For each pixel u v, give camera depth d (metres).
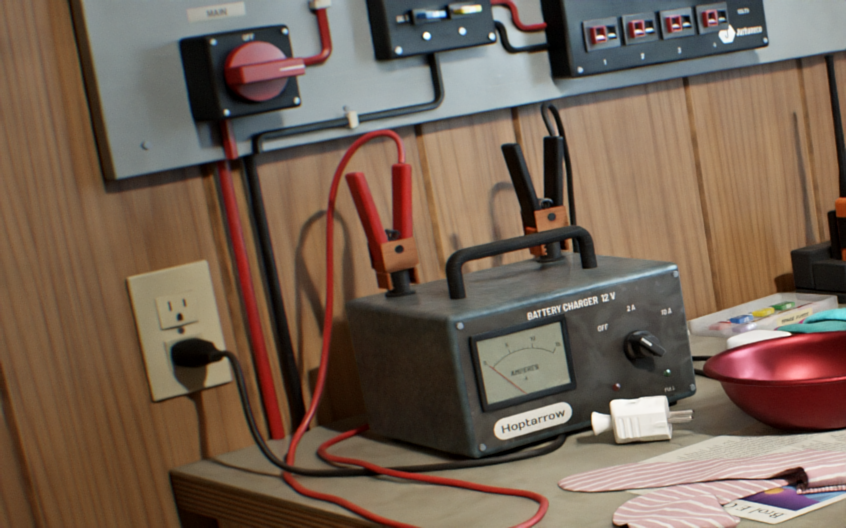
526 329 1.418
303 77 1.519
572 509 1.283
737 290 1.907
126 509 1.479
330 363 1.595
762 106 1.901
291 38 1.507
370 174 1.600
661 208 1.826
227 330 1.524
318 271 1.577
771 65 1.903
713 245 1.878
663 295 1.498
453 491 1.355
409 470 1.411
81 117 1.414
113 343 1.456
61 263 1.418
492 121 1.680
